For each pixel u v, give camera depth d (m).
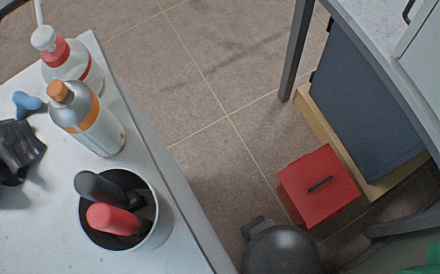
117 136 0.430
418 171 1.313
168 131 1.426
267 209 1.309
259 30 1.551
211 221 1.307
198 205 1.091
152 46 1.556
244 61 1.505
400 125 0.830
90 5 1.664
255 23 1.565
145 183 0.397
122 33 1.591
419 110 0.620
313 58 1.494
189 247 0.418
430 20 0.490
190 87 1.481
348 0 0.697
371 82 0.868
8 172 0.446
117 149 0.447
